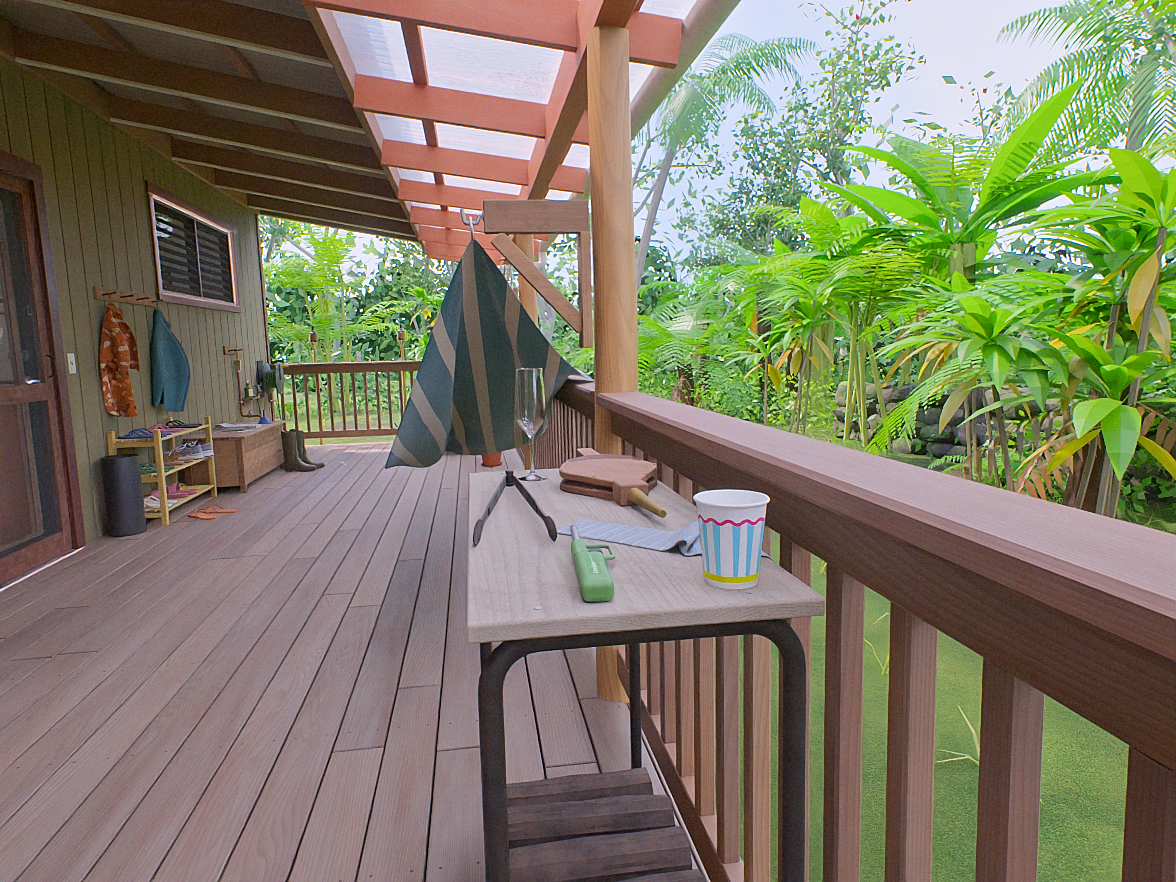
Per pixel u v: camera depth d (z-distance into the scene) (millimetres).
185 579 3639
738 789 1306
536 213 2098
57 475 4120
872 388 8581
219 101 4024
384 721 2197
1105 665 488
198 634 2920
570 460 1393
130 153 5206
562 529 1036
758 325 11778
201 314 6405
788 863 804
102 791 1896
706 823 1431
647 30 2371
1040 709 586
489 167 4267
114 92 4955
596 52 2045
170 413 5659
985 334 3316
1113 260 2830
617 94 2061
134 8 3039
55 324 4129
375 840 1671
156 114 4888
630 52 2371
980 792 620
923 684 722
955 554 560
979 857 626
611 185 2087
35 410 3953
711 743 1436
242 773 1952
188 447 5434
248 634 2904
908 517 618
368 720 2206
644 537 983
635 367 2200
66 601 3379
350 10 2256
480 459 7225
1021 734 587
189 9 3067
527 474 1503
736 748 1296
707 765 1440
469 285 2309
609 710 2225
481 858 1603
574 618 713
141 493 4599
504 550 948
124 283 5012
